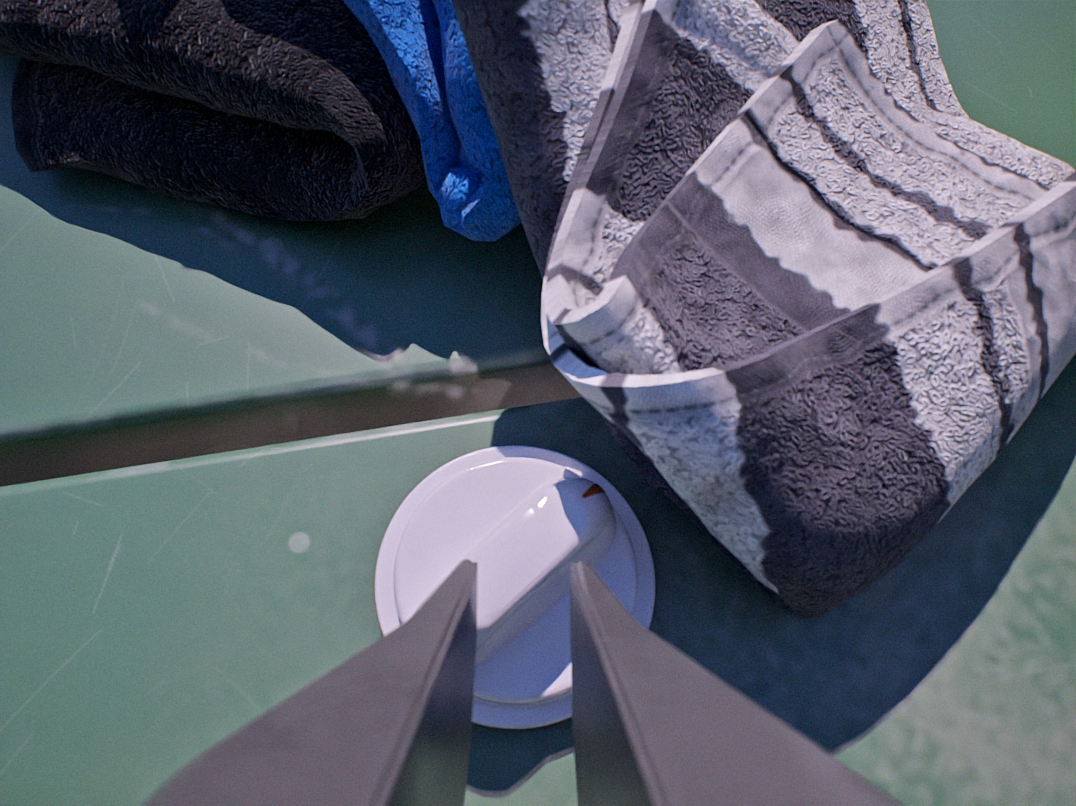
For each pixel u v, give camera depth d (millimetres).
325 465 186
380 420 216
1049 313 158
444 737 98
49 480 184
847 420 145
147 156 197
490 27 147
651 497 185
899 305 147
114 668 169
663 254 152
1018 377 156
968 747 168
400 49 172
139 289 201
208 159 196
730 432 135
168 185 200
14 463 200
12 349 194
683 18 157
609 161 153
